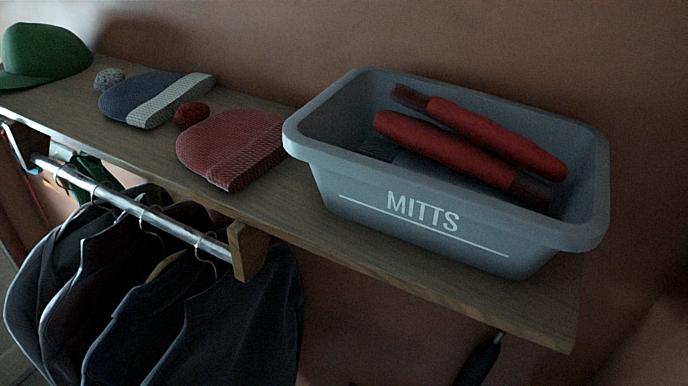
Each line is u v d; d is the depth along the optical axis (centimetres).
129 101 78.4
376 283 100.8
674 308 61.7
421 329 102.5
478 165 51.6
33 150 84.9
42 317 75.2
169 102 77.0
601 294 73.6
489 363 87.1
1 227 174.7
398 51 67.4
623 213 63.9
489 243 48.5
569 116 60.2
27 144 83.3
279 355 106.7
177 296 82.8
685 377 52.2
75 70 92.1
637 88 53.7
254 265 66.5
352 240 56.3
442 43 63.4
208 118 73.9
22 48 84.1
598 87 56.1
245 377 106.0
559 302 49.5
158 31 89.2
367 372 125.5
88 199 117.8
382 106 68.7
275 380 112.6
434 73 66.6
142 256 89.0
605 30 52.0
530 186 51.3
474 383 92.5
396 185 46.2
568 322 47.2
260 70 82.3
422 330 102.6
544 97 60.5
